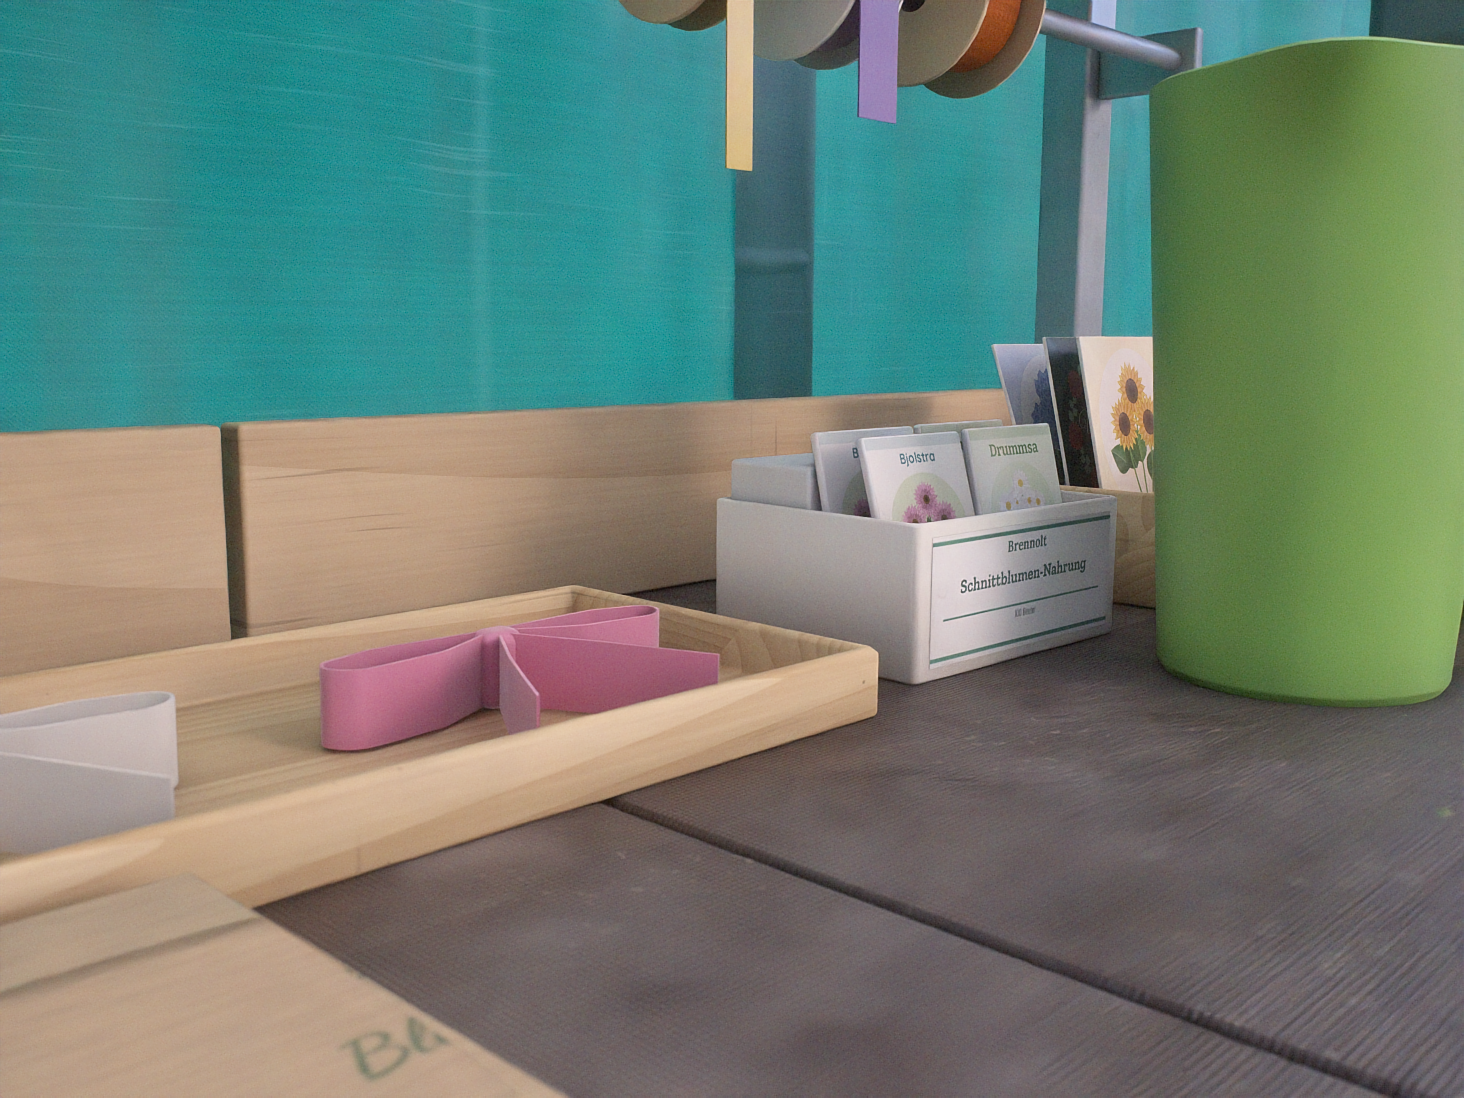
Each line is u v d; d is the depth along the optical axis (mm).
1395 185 405
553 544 583
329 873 293
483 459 553
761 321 1023
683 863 308
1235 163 424
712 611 585
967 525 472
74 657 447
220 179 697
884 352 1133
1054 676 478
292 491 495
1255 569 441
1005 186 1198
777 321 1037
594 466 594
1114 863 309
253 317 715
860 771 373
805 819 336
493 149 811
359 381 754
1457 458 429
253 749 373
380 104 745
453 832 315
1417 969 258
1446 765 381
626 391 914
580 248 863
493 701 407
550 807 335
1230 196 427
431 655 383
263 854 282
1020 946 268
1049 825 333
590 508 595
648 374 936
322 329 736
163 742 332
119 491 451
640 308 920
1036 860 311
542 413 572
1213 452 446
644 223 915
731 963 259
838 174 1073
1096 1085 218
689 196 957
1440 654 445
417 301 777
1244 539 442
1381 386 417
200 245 695
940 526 462
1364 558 428
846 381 1106
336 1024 198
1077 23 679
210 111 690
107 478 448
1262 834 328
